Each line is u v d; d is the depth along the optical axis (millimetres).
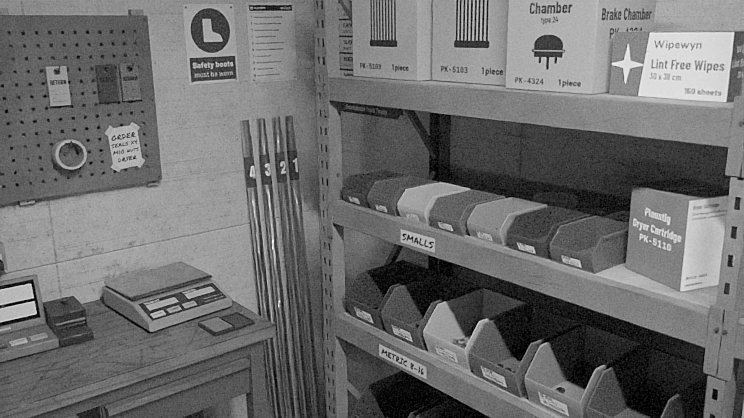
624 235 1495
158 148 2474
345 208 2026
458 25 1715
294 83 2838
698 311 1259
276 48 2750
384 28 1872
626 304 1368
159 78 2479
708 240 1346
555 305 2132
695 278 1356
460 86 1639
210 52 2578
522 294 2225
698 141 1206
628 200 1885
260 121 2735
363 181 2101
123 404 1973
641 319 1349
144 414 2048
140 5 2391
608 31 1403
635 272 1457
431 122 2355
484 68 1674
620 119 1311
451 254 1720
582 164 1975
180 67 2520
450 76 1765
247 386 2263
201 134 2620
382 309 2031
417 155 2491
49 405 1836
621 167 1884
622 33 1370
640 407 1622
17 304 2155
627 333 1956
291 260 2875
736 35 1218
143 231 2545
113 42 2310
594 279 1419
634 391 1627
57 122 2245
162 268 2505
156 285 2340
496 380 1717
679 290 1351
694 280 1357
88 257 2437
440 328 1921
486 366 1720
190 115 2578
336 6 1962
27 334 2126
